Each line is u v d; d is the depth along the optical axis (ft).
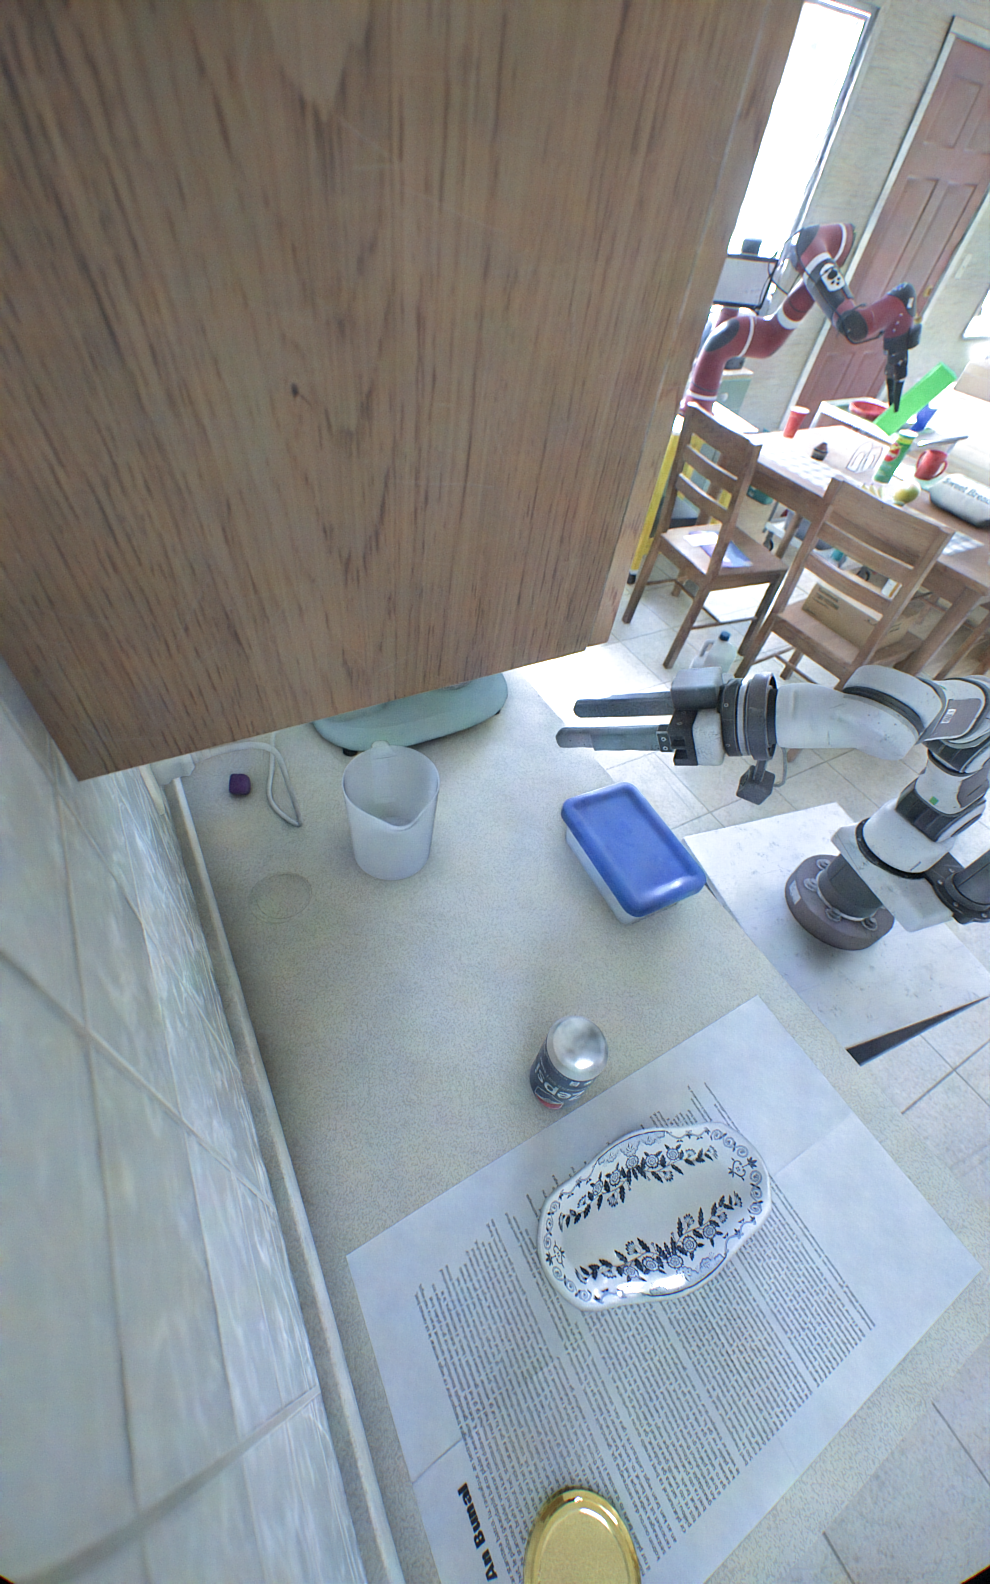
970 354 15.182
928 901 2.907
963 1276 1.918
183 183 0.562
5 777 0.620
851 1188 2.037
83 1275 0.443
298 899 2.508
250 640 0.908
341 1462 1.295
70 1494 0.348
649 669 9.009
